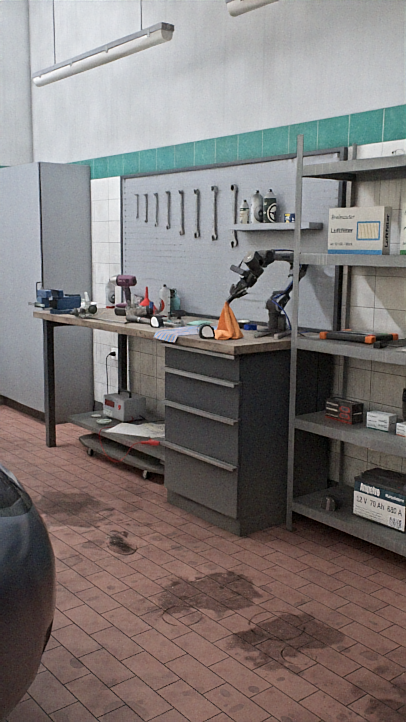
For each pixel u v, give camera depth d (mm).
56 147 5704
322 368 3563
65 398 5423
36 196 5124
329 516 3215
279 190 3794
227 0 3307
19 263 5440
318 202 3591
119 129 4984
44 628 1756
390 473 3215
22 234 5356
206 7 4171
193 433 3527
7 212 5547
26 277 5368
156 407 4913
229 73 4066
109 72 5018
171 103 4503
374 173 3332
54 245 5213
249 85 3949
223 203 4152
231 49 4037
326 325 3619
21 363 5570
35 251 5214
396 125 3230
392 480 3131
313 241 3638
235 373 3241
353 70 3399
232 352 3166
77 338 5423
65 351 5374
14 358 5686
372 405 3467
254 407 3304
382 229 3027
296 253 3227
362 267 3442
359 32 3355
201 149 4302
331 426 3183
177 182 4513
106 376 5399
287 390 3427
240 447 3284
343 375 3557
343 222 3172
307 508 3317
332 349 3114
